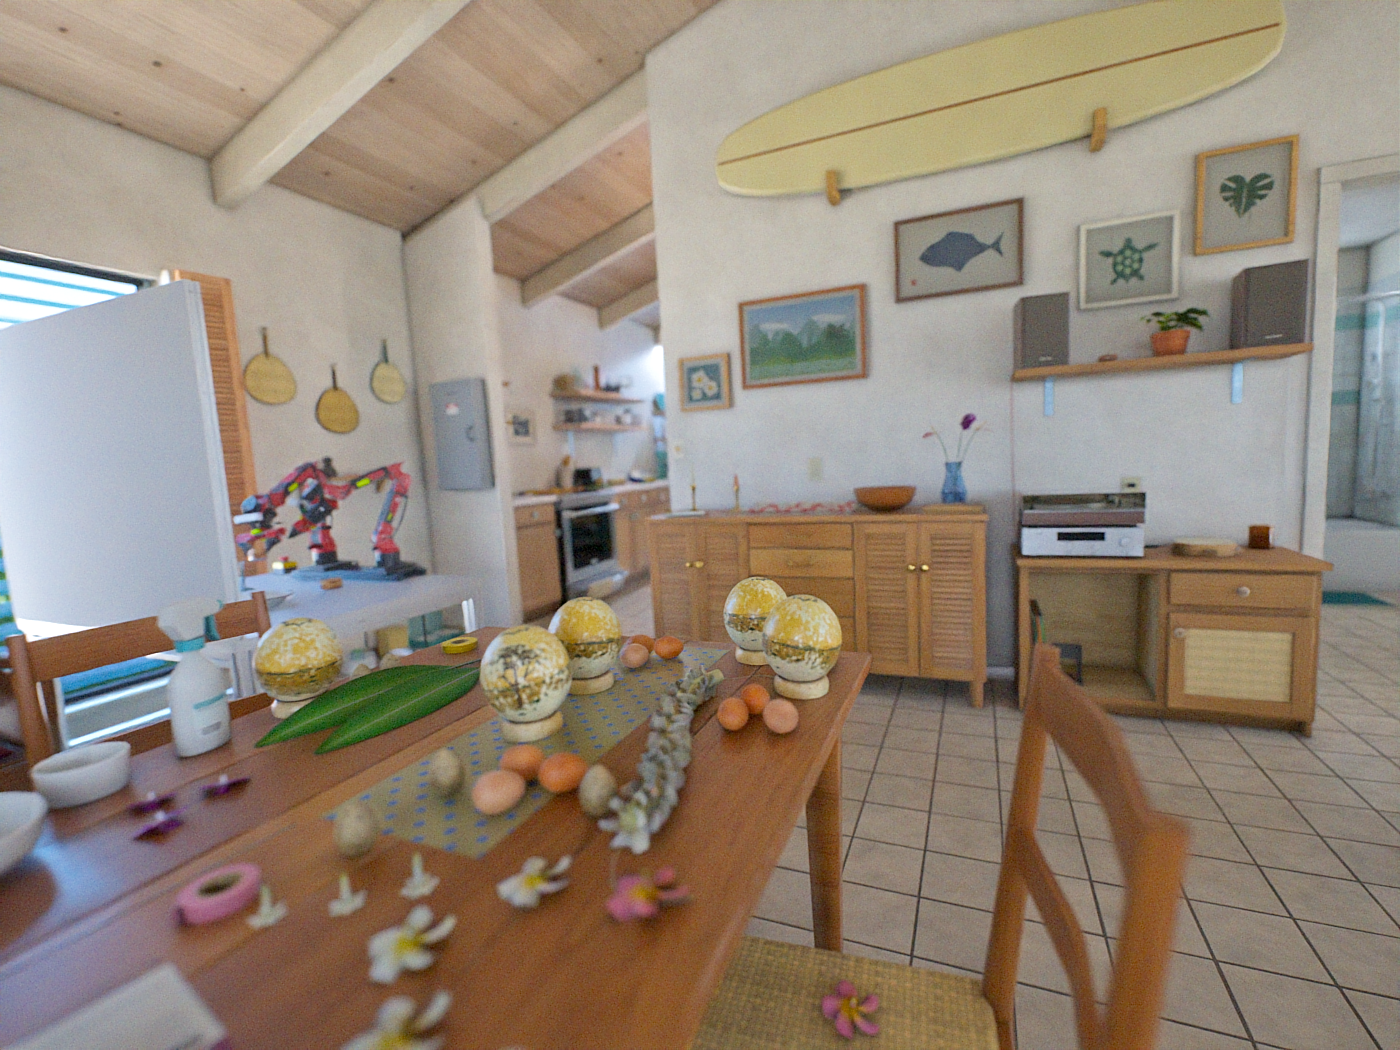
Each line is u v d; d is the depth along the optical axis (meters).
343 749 0.899
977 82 2.737
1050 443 2.874
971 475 3.018
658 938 0.511
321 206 3.703
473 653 1.339
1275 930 1.439
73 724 2.675
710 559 3.119
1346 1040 1.173
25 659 1.060
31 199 2.566
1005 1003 0.768
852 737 2.523
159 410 1.726
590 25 3.109
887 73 2.869
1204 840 1.770
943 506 2.817
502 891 0.572
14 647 1.052
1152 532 2.761
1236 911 1.502
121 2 2.346
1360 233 4.355
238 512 3.145
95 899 0.597
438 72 3.091
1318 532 2.533
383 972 0.486
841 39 3.015
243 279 3.307
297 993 0.475
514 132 3.657
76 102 2.657
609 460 6.697
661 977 0.473
